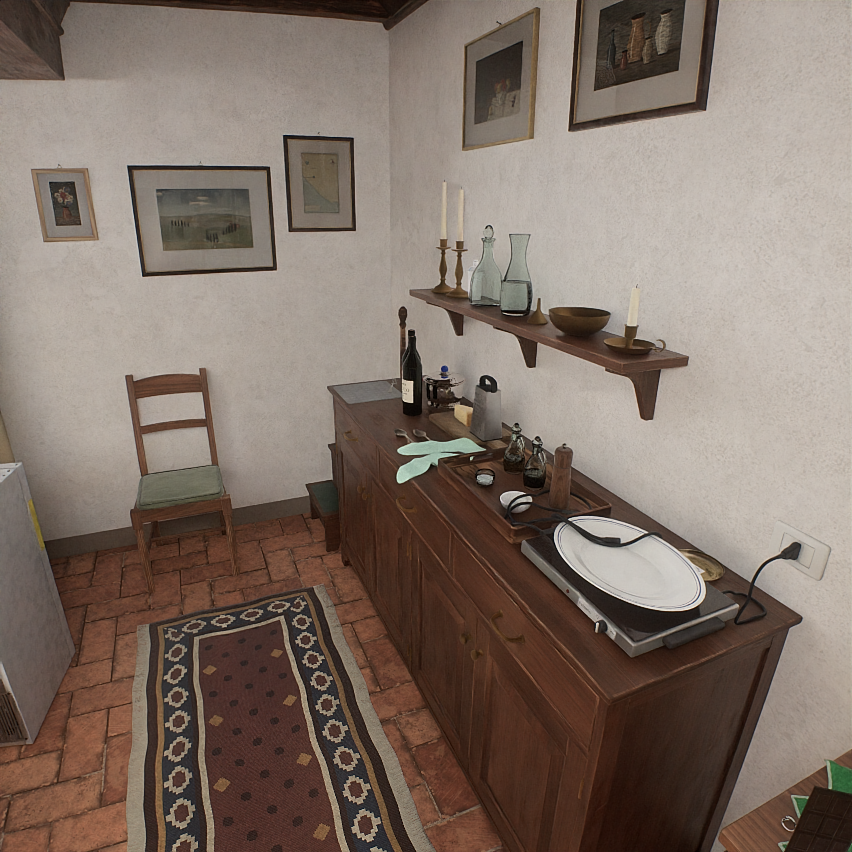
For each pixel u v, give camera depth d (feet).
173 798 5.439
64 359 8.391
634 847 4.003
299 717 6.422
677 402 4.414
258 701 6.628
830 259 3.174
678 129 4.019
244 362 9.486
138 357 8.804
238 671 7.068
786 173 3.335
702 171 3.891
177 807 5.352
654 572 3.818
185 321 8.905
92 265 8.130
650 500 4.831
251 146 8.434
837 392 3.247
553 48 5.143
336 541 9.630
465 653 5.008
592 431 5.438
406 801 5.485
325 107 8.649
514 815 4.508
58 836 5.021
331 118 8.737
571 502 5.039
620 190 4.652
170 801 5.408
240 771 5.755
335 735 6.207
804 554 3.542
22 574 6.073
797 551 3.553
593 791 3.418
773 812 2.761
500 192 6.349
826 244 3.181
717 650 3.343
